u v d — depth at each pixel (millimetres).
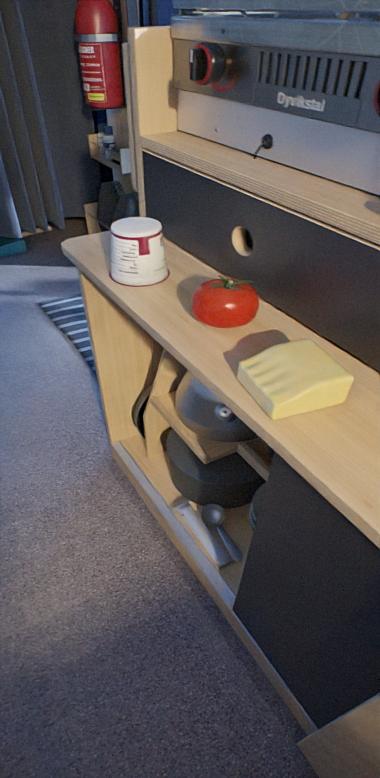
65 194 1795
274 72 425
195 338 459
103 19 1268
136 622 764
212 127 539
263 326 474
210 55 449
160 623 762
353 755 474
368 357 408
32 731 653
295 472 389
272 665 656
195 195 536
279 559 488
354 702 471
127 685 694
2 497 962
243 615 679
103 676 704
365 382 403
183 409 754
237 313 441
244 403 385
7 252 1865
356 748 460
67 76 1491
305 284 439
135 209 1641
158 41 527
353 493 314
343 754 498
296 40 390
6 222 1668
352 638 420
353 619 405
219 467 810
